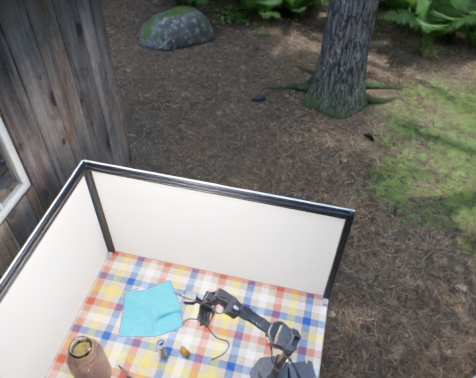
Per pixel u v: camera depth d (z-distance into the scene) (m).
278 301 2.430
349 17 4.129
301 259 2.274
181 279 2.515
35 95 2.231
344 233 2.016
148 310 2.377
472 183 4.197
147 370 2.179
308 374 2.119
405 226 3.855
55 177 2.542
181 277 2.524
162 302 2.418
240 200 2.070
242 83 5.227
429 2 5.523
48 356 2.153
